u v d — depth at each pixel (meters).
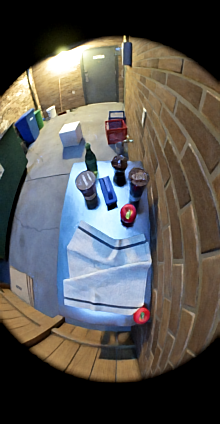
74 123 1.636
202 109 0.103
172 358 0.083
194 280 0.160
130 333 0.747
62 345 0.381
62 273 0.453
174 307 0.206
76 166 0.679
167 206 0.346
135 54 0.335
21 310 0.530
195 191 0.186
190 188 0.205
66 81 1.728
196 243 0.179
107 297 0.417
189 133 0.176
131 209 0.497
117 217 0.554
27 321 0.446
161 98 0.263
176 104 0.191
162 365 0.089
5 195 1.067
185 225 0.228
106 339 0.635
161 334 0.216
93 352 0.406
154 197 0.484
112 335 0.716
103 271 0.452
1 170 0.887
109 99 2.597
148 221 0.544
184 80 0.106
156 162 0.427
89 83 2.002
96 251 0.486
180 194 0.255
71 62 1.109
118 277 0.449
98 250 0.488
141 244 0.498
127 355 0.385
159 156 0.388
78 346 0.444
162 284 0.325
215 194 0.128
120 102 2.689
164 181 0.360
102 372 0.172
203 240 0.156
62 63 1.020
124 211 0.493
